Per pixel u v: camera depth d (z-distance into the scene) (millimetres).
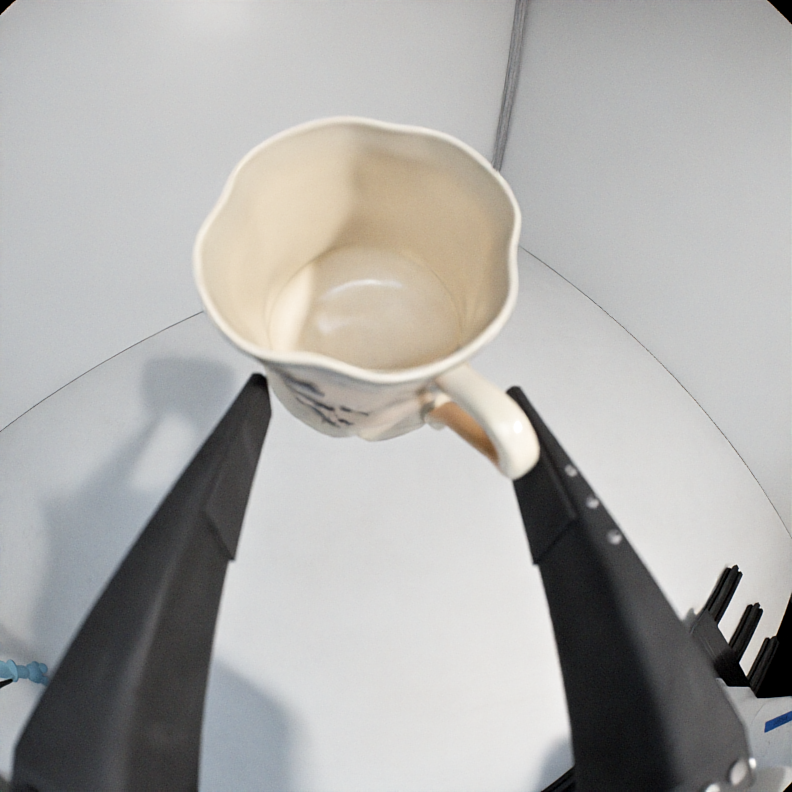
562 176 648
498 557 422
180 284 607
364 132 70
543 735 271
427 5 363
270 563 407
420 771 251
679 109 318
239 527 69
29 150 222
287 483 474
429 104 573
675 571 388
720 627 314
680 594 364
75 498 421
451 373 73
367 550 426
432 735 283
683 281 517
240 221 69
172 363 597
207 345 625
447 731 286
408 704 309
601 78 405
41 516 388
